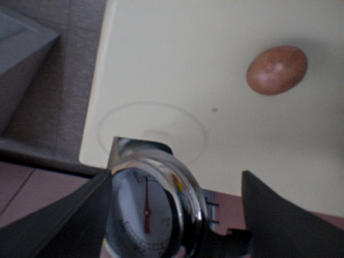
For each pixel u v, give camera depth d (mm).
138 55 170
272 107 184
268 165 215
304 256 73
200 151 212
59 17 1060
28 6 1044
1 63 820
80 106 1291
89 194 109
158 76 178
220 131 199
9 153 1509
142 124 201
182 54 168
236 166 218
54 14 1054
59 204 100
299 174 217
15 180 1331
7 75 855
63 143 1435
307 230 84
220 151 210
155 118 197
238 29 157
